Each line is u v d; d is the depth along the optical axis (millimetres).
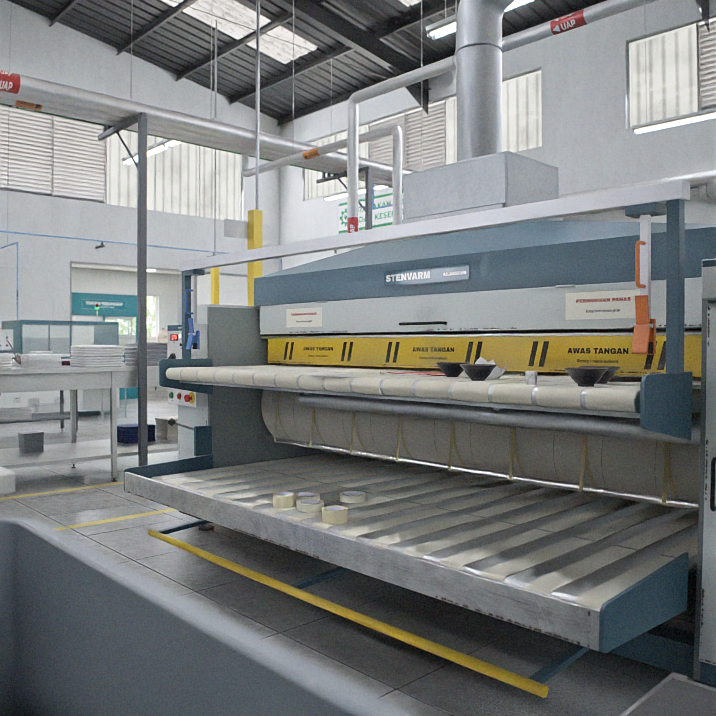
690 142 9394
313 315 3704
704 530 1973
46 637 971
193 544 3778
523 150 11381
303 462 4064
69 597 917
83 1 11696
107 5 11766
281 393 3948
